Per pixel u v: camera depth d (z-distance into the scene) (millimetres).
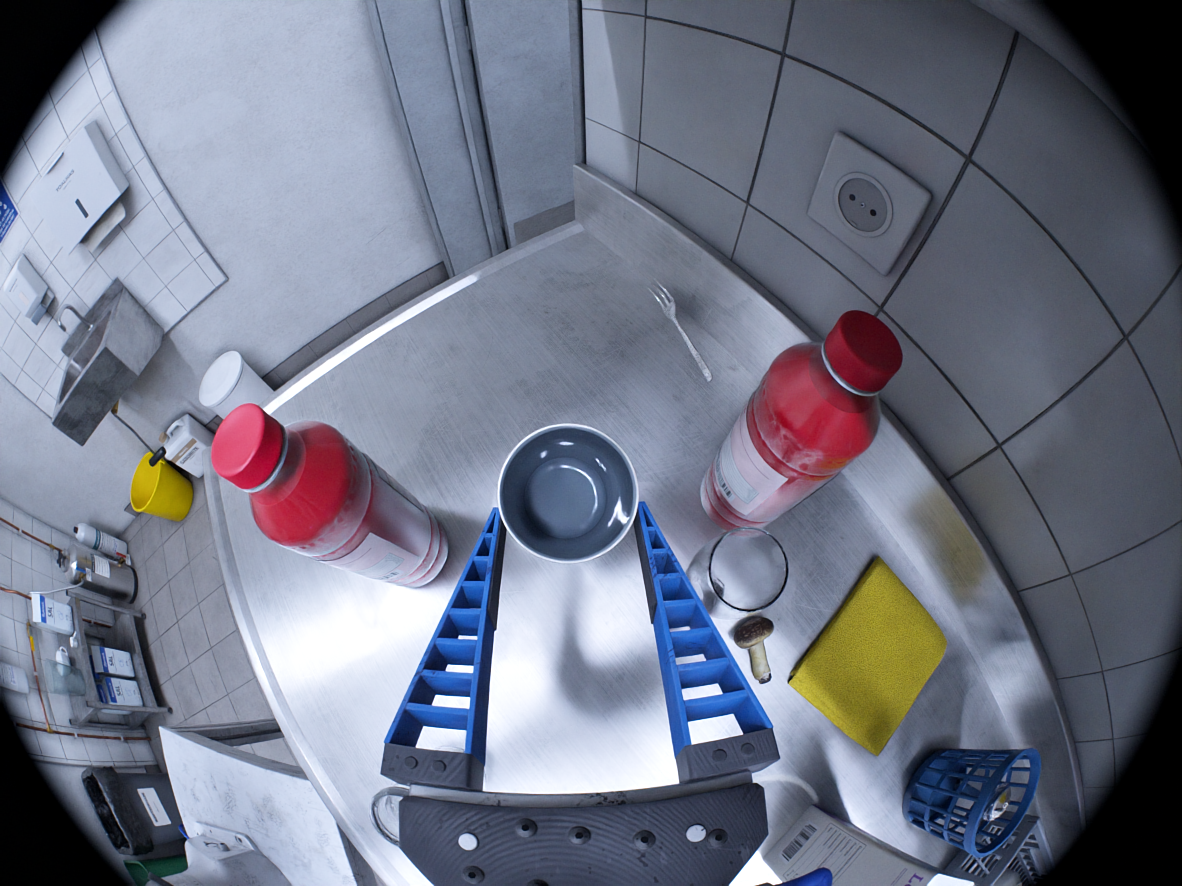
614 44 292
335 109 871
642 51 277
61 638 520
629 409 424
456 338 472
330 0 533
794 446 213
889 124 163
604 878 67
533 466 263
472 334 473
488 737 290
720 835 75
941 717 256
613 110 368
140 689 785
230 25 386
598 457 242
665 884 64
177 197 688
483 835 78
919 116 141
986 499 238
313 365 459
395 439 416
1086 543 138
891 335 171
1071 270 101
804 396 202
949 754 229
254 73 582
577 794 97
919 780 216
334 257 1311
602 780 272
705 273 408
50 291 417
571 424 197
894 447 305
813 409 199
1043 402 159
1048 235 107
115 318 638
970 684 264
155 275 789
